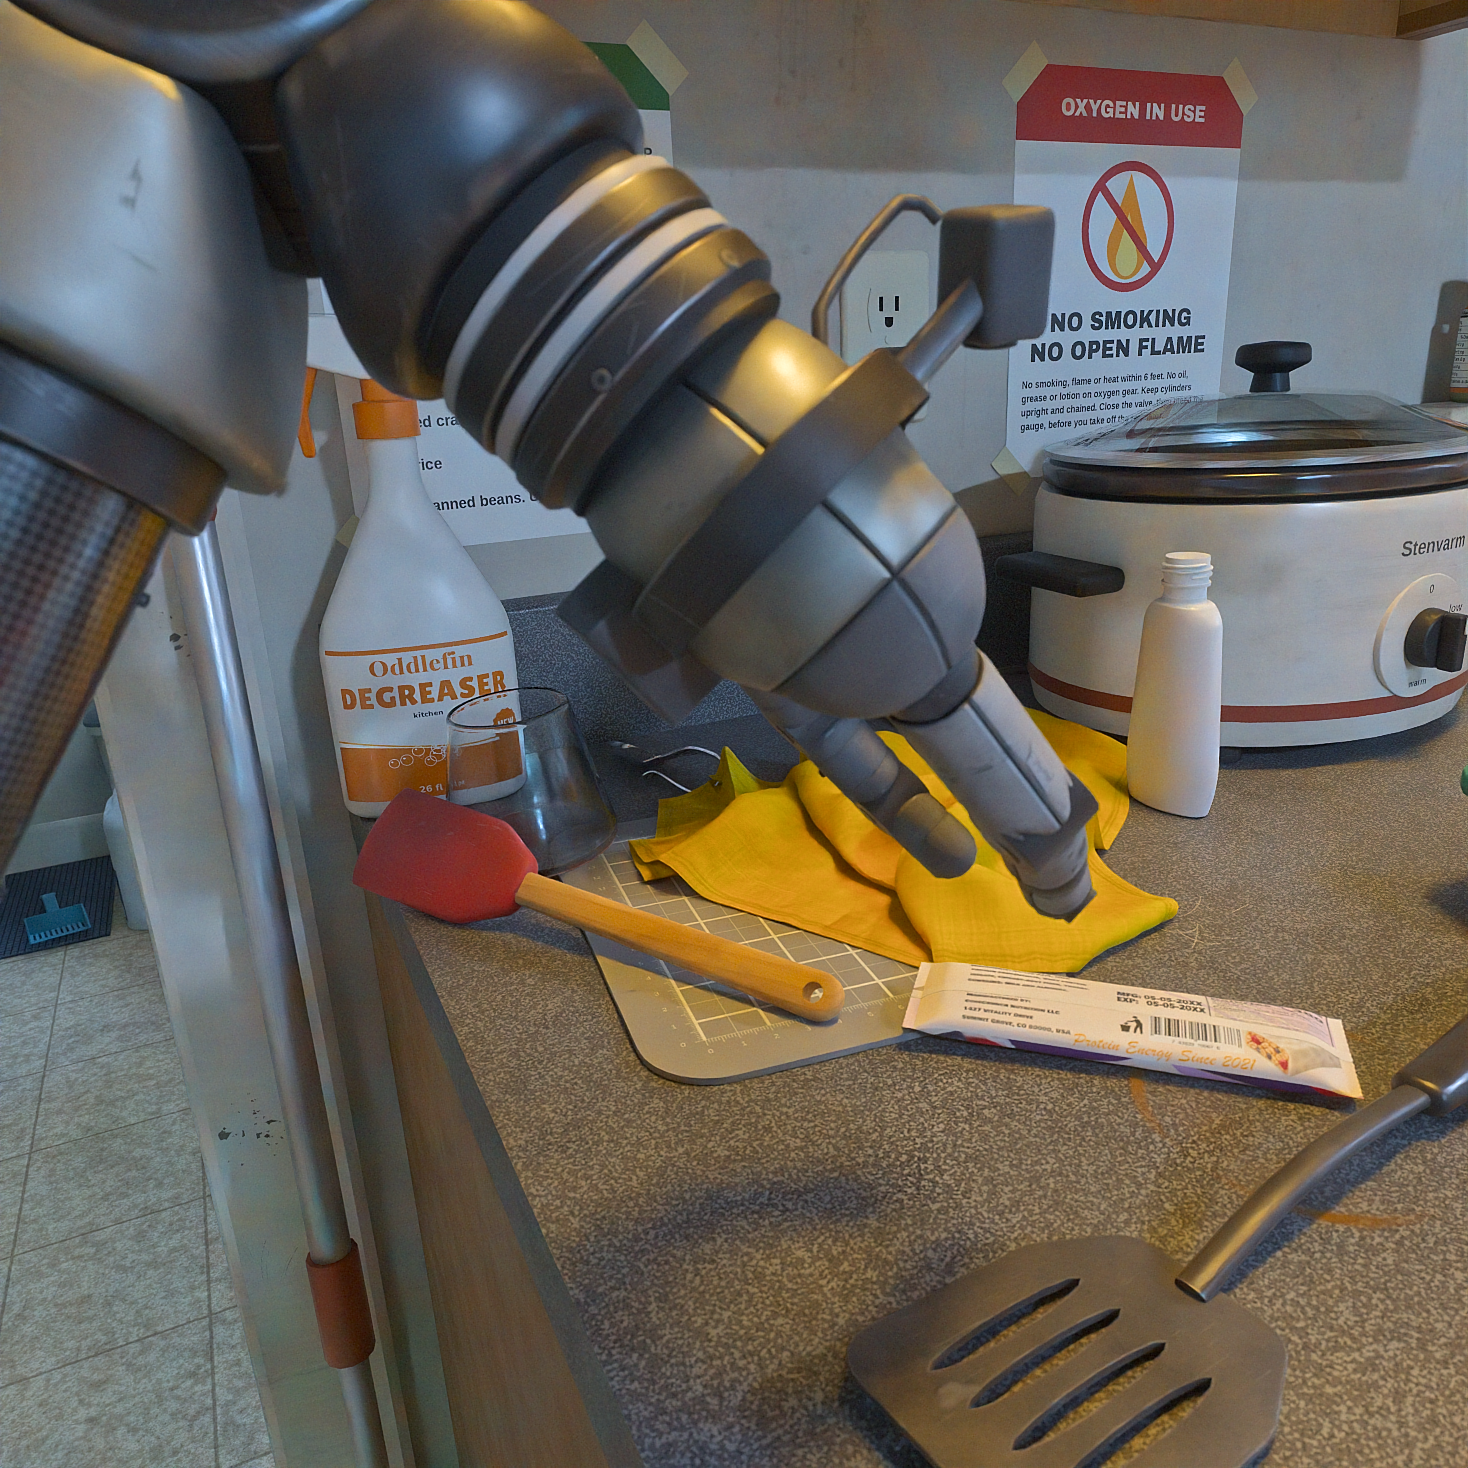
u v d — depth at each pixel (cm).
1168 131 84.5
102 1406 136.0
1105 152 82.7
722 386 19.0
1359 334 98.8
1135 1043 39.1
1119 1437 26.5
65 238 16.1
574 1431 35.4
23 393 16.8
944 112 76.5
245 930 69.6
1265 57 86.6
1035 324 23.5
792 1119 38.0
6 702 17.9
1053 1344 29.1
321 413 65.2
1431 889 51.3
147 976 233.4
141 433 17.9
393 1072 78.4
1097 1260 31.1
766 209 73.1
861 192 75.6
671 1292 31.2
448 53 16.8
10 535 17.3
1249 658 63.8
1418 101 94.4
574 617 21.1
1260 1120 36.9
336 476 66.4
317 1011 72.8
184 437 18.4
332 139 16.9
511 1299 43.4
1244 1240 30.5
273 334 19.3
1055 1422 27.0
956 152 77.7
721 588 18.4
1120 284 86.4
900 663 19.7
